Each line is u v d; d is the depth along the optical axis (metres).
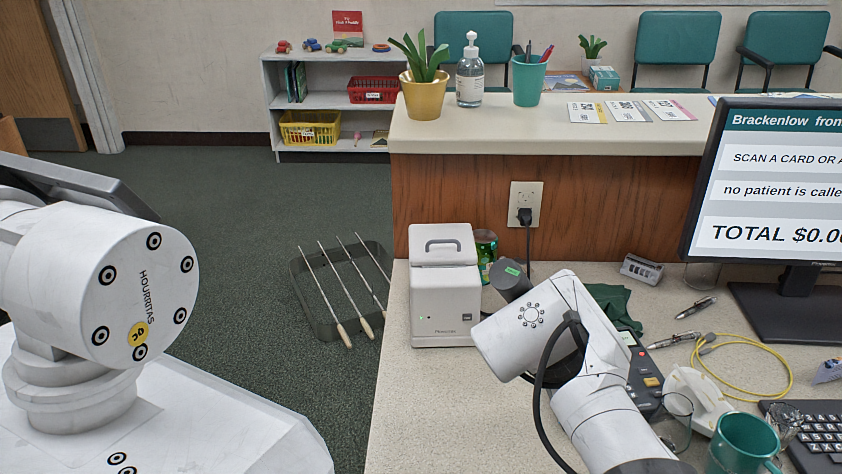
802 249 1.117
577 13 3.309
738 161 1.033
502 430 0.957
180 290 0.280
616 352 0.515
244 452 0.287
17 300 0.243
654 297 1.249
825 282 1.289
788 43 3.217
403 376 1.061
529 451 0.922
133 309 0.255
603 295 1.253
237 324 2.326
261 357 2.168
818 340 1.115
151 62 3.559
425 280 1.052
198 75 3.591
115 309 0.246
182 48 3.506
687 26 3.205
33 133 3.690
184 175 3.469
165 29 3.450
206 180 3.411
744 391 1.021
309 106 3.359
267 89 3.339
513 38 3.396
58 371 0.274
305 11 3.363
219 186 3.344
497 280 0.593
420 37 1.243
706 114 1.265
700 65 3.435
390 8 3.336
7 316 2.380
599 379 0.507
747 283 1.269
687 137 1.158
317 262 2.634
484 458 0.912
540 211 1.301
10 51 3.417
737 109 0.984
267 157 3.676
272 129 3.447
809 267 1.183
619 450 0.474
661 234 1.320
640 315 1.200
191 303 0.289
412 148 1.176
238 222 3.000
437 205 1.304
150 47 3.511
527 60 1.302
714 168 1.044
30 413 0.289
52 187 0.317
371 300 2.449
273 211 3.094
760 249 1.125
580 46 3.405
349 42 3.357
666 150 1.156
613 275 1.318
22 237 0.248
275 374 2.094
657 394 0.962
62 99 3.562
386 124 3.696
